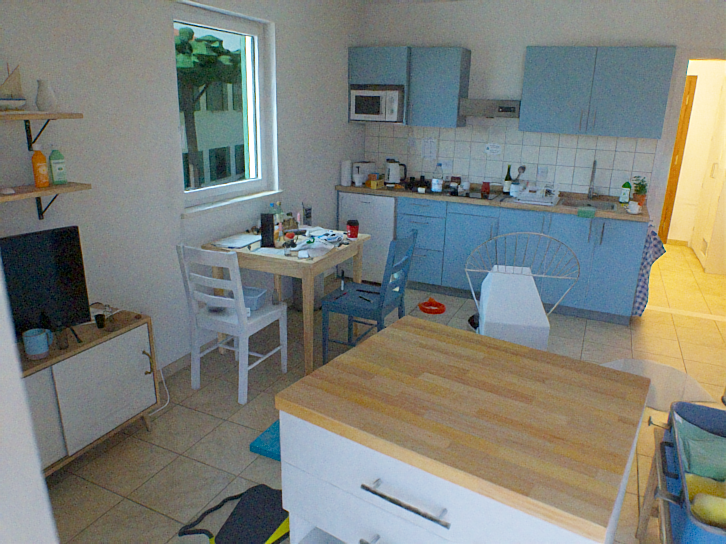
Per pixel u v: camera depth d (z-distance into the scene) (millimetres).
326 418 1200
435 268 4665
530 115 4242
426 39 4724
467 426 1175
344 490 1249
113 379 2364
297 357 3507
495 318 2352
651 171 4267
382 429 1156
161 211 2965
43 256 2090
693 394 3153
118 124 2611
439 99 4508
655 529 2112
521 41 4407
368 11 4870
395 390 1317
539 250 4248
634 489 2344
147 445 2554
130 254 2810
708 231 5785
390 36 4850
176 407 2885
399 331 1664
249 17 3435
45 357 2072
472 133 4784
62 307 2194
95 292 2642
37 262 2076
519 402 1277
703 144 6443
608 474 1026
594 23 4148
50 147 2304
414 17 4715
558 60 4047
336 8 4352
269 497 2069
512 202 4230
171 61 2856
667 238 6890
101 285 2669
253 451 2532
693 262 6079
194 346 3008
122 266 2773
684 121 6452
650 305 4649
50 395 2100
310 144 4317
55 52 2251
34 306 2100
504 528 1021
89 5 2359
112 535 2006
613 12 4073
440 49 4391
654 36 4003
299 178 4244
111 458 2448
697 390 3200
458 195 4446
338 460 1231
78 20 2323
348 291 3407
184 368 3312
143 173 2805
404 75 4496
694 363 3569
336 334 3884
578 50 3971
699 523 1286
